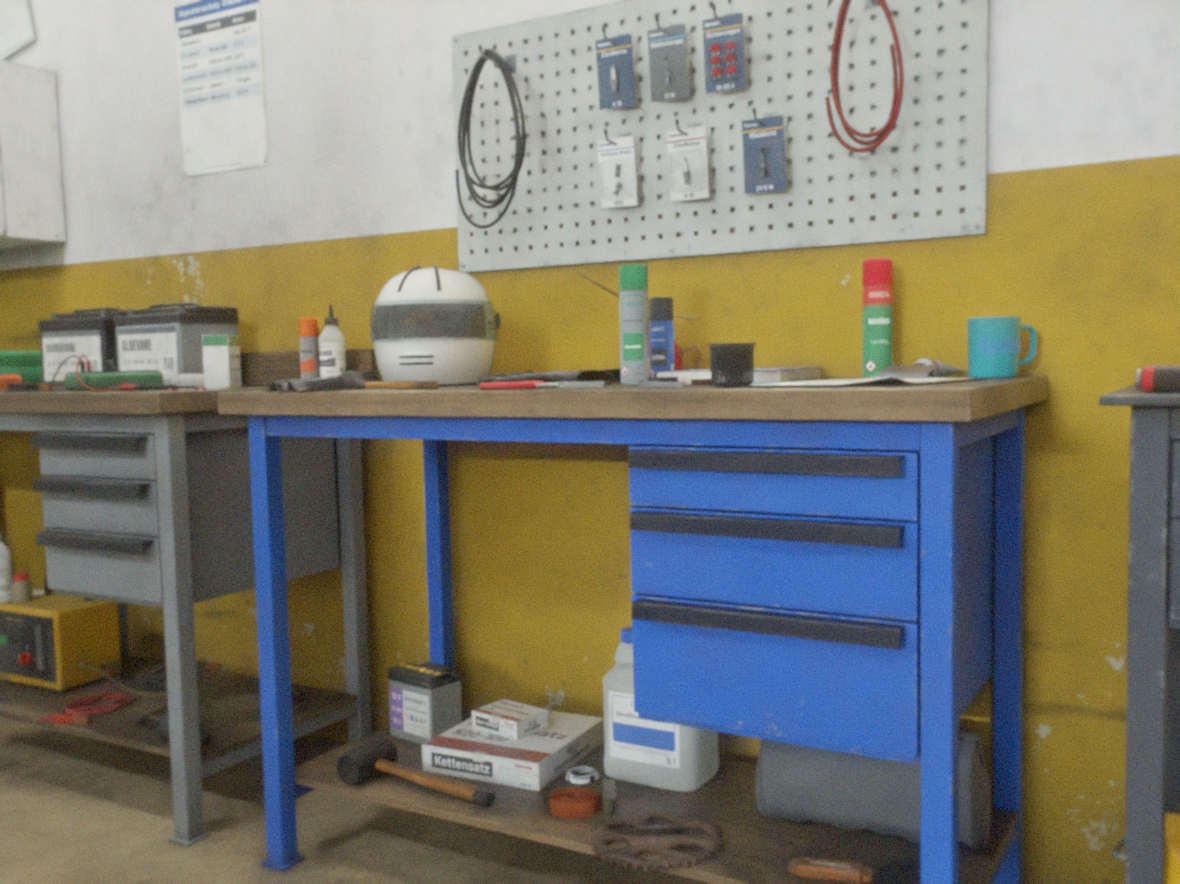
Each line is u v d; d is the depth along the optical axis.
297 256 2.672
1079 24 1.781
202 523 2.227
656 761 1.969
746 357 1.557
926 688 1.420
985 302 1.884
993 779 1.941
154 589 2.160
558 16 2.242
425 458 2.429
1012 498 1.817
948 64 1.871
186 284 2.875
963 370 1.853
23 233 2.992
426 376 2.031
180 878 2.024
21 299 3.228
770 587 1.519
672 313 1.984
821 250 2.020
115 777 2.530
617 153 2.158
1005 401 1.516
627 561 2.277
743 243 2.080
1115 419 1.798
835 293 2.013
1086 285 1.804
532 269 2.338
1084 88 1.784
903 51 1.907
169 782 2.491
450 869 2.030
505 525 2.426
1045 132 1.817
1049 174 1.819
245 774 2.526
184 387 2.324
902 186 1.925
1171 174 1.732
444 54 2.408
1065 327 1.825
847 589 1.464
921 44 1.891
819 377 2.009
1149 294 1.760
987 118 1.857
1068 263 1.815
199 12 2.768
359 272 2.578
